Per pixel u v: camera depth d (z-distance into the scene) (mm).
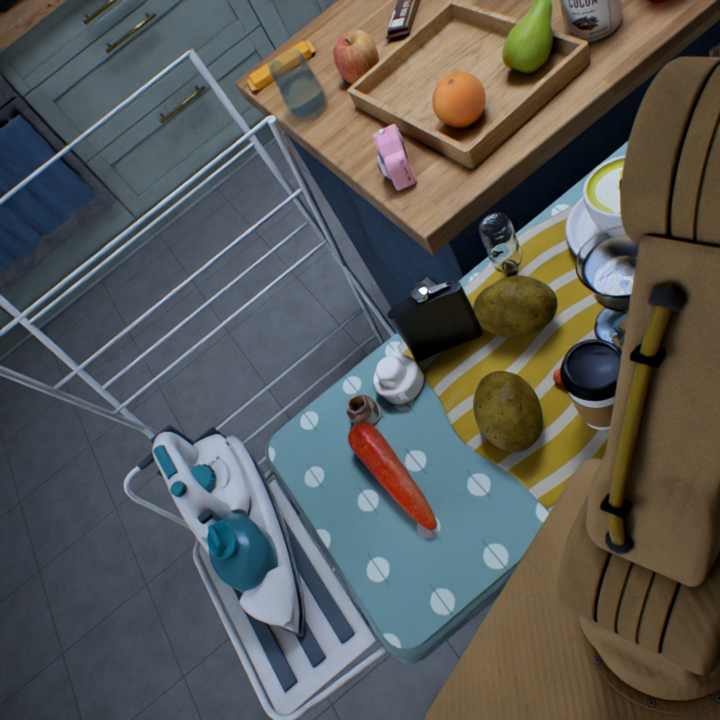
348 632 743
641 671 420
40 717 1831
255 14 2424
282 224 2516
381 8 1283
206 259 2579
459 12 1143
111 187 2505
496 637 548
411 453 807
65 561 2079
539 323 789
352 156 1088
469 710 525
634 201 259
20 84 2156
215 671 1710
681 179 245
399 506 778
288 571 761
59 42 2152
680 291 268
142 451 2194
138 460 2180
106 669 1831
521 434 709
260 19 2430
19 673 1930
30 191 2270
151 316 2529
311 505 823
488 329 819
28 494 2290
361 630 743
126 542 2027
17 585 2102
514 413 710
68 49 2169
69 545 2105
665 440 300
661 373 287
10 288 2529
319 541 798
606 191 796
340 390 896
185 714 1682
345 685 1572
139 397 2329
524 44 971
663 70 255
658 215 257
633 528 325
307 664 746
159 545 1976
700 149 238
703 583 338
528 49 972
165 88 2398
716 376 273
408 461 803
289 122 1204
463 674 546
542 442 751
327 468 841
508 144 968
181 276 2584
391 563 747
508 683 523
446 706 537
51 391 1157
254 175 2741
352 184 1081
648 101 250
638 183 254
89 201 2384
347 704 1548
